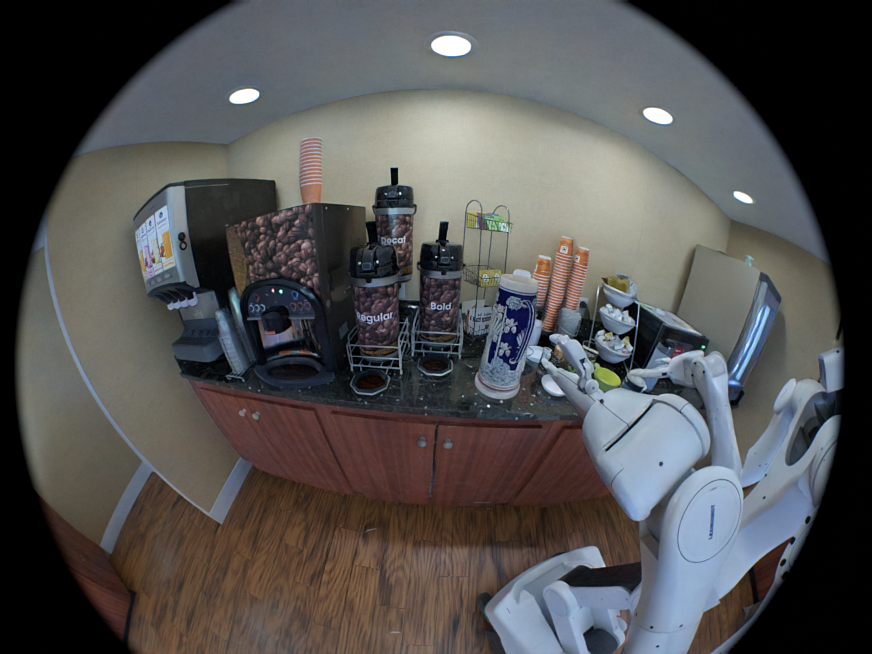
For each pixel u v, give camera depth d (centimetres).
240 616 44.3
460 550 99.7
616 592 26.1
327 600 69.6
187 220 39.7
